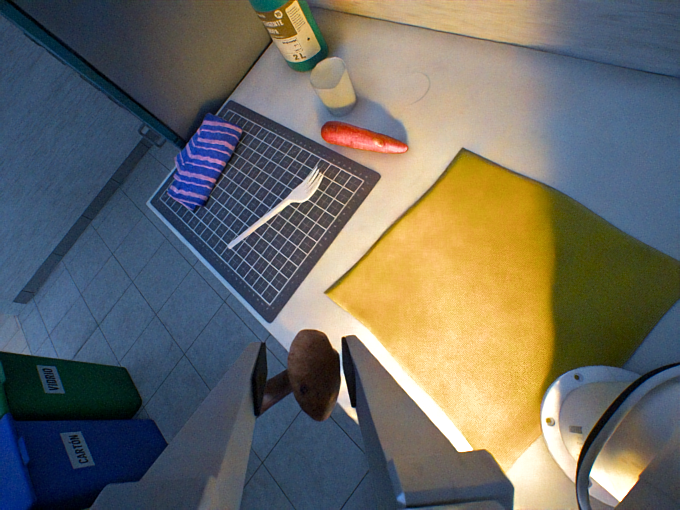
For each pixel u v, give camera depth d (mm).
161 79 687
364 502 1195
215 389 121
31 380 1376
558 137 460
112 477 1258
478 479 72
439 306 447
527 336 397
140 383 1785
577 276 397
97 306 2137
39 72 1895
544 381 375
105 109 2200
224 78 777
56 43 556
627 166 416
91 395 1530
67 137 2134
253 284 578
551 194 438
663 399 175
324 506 1242
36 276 2418
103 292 2160
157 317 1898
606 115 445
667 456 136
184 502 70
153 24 632
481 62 550
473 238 459
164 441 1589
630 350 355
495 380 394
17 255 2270
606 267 388
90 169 2314
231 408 108
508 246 438
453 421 397
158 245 2102
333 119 637
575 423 288
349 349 149
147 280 2034
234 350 1623
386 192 538
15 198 2107
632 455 190
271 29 634
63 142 2133
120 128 2316
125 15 597
